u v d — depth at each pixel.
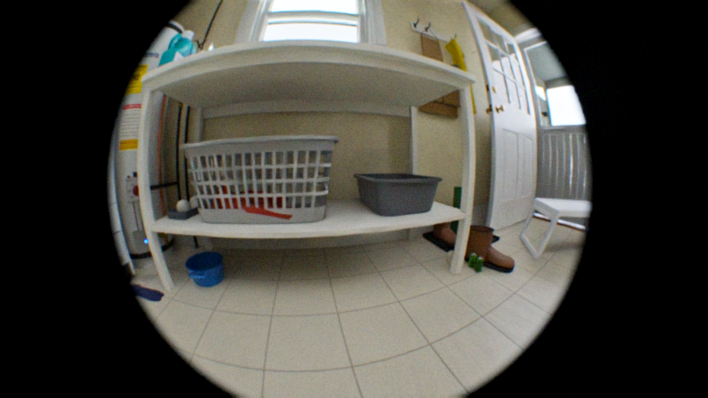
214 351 0.272
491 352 0.256
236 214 0.560
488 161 1.345
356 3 1.040
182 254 0.755
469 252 0.788
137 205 0.486
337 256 0.977
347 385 0.256
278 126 0.978
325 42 0.461
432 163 1.209
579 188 0.764
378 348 0.380
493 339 0.299
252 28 0.832
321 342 0.404
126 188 0.428
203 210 0.528
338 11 0.973
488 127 1.316
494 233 1.098
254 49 0.421
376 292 0.657
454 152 1.244
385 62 0.537
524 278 0.521
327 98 0.967
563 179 0.970
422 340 0.387
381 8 0.987
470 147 0.645
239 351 0.308
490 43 0.974
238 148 0.516
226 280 0.642
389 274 0.785
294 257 0.944
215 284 0.583
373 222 0.635
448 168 1.244
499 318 0.373
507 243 0.901
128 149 0.423
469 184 0.661
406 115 1.090
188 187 0.849
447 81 0.595
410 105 1.060
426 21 1.093
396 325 0.468
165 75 0.362
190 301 0.436
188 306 0.406
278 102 0.924
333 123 1.042
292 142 0.551
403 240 1.170
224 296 0.535
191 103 0.703
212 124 0.882
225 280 0.640
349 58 0.511
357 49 0.486
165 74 0.358
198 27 0.719
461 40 1.183
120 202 0.397
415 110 1.073
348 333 0.445
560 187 1.009
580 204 0.568
